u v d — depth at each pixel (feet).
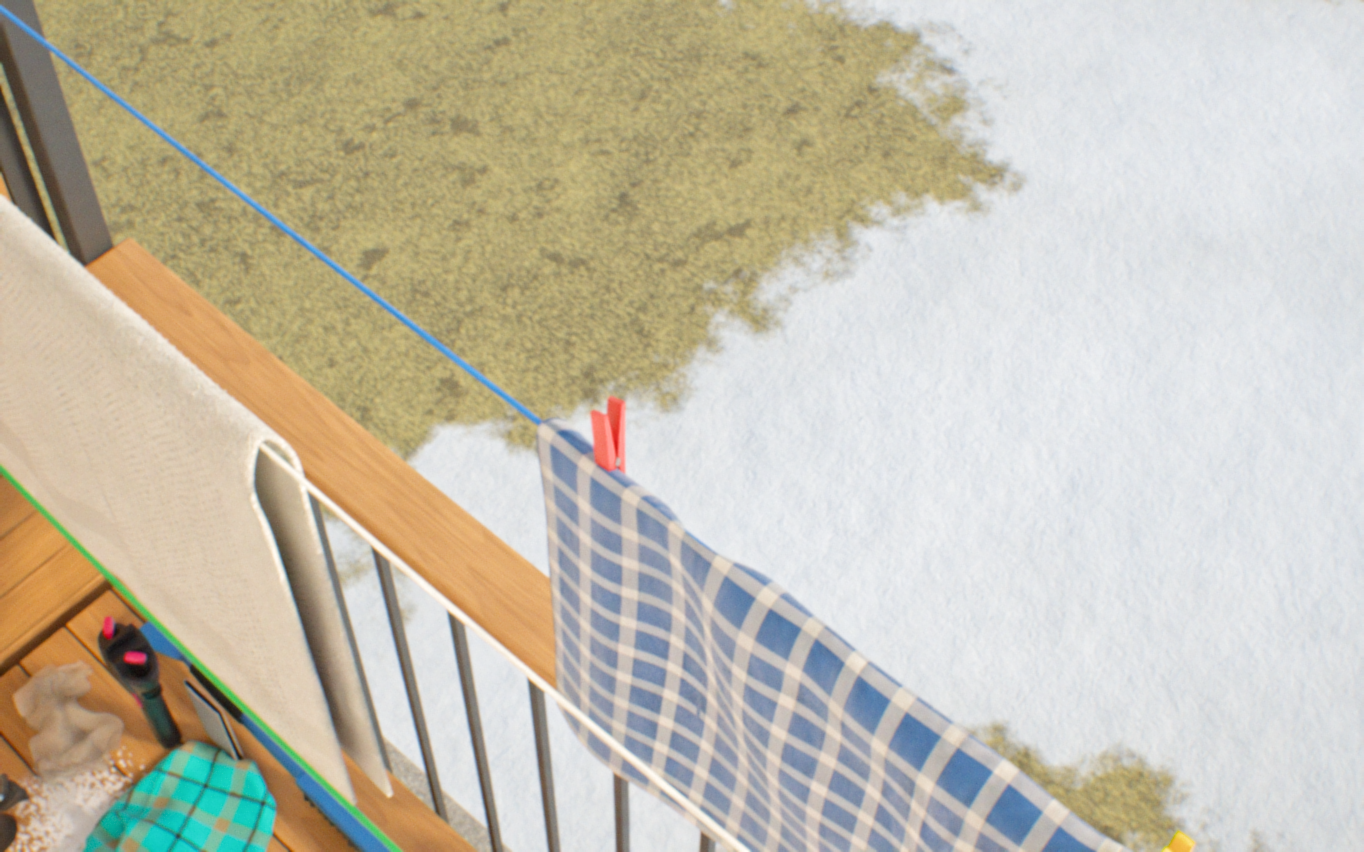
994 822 2.864
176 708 6.897
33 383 4.167
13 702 6.897
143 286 5.912
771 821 3.688
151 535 4.226
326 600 3.808
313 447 5.499
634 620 3.523
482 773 6.580
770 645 3.093
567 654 3.880
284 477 3.477
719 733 3.641
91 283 3.504
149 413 3.504
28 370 4.122
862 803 3.243
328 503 3.213
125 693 6.934
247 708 2.937
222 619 4.275
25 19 5.159
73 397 3.862
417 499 5.382
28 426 4.403
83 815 6.600
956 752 2.891
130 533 4.308
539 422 3.301
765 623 3.076
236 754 6.778
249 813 6.607
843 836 3.381
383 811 6.641
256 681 4.345
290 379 5.666
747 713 3.313
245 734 6.832
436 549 5.271
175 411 3.396
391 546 5.288
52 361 3.800
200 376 3.367
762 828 3.752
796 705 3.170
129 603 7.195
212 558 3.854
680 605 3.384
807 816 3.433
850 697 2.997
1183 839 2.604
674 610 3.422
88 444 4.022
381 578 5.928
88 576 7.241
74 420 3.995
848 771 3.207
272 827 6.572
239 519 3.510
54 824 6.573
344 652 3.971
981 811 2.876
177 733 6.755
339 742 4.635
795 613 3.038
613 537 3.309
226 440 3.303
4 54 5.250
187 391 3.350
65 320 3.561
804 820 3.466
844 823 3.339
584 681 3.866
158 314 5.835
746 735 3.411
